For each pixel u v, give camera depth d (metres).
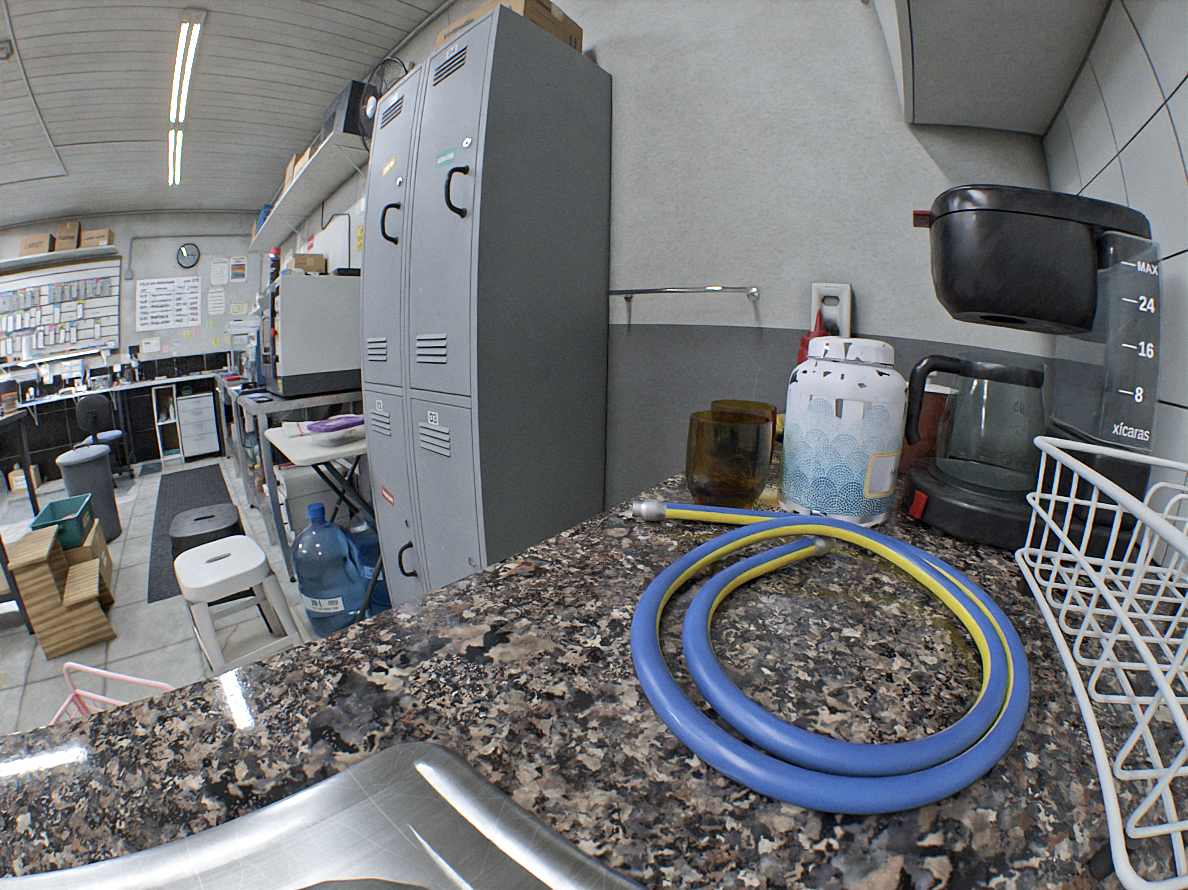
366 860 0.075
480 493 0.804
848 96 0.596
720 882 0.078
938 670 0.152
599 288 1.000
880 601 0.222
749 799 0.109
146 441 2.944
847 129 0.620
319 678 0.155
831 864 0.075
